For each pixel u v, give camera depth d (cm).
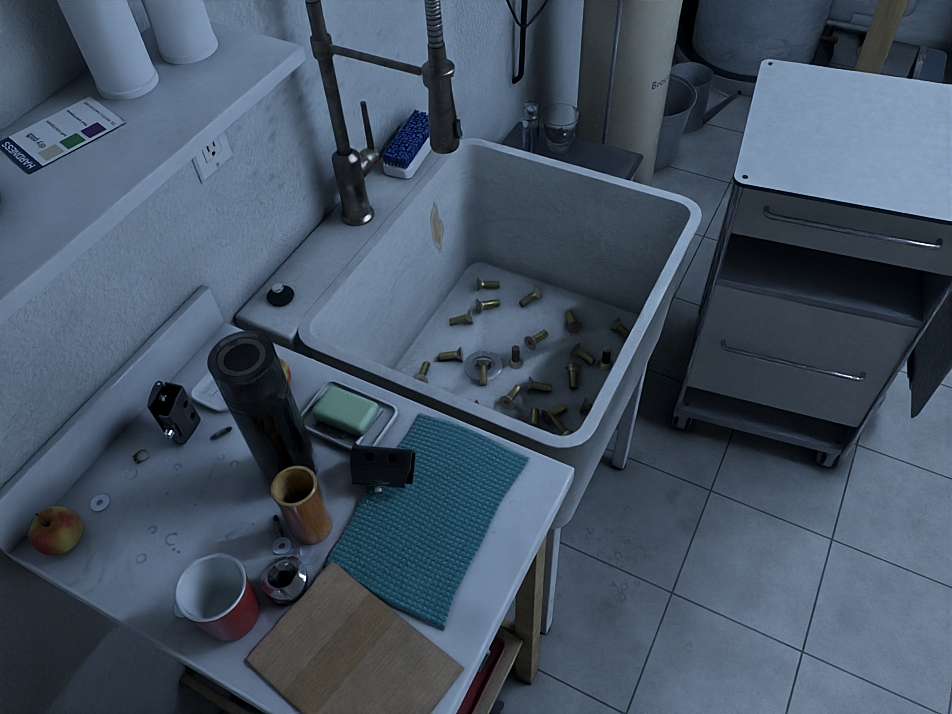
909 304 159.0
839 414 184.7
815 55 319.4
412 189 145.9
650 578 188.0
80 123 81.9
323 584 95.1
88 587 97.6
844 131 151.7
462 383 155.9
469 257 174.2
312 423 110.1
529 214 159.7
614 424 144.0
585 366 157.2
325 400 109.5
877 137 150.1
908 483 200.7
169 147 78.8
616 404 133.0
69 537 97.8
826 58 322.0
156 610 95.4
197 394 115.2
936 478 201.2
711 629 179.8
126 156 78.2
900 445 207.7
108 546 101.0
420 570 96.6
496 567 96.9
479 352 160.5
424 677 88.7
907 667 172.8
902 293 160.9
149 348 111.2
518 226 163.5
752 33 295.2
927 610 180.3
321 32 113.5
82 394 104.9
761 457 207.3
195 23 86.2
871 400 177.6
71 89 86.3
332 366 126.4
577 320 164.9
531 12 193.9
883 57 276.4
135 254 104.7
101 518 103.5
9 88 81.3
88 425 105.6
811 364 175.5
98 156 78.4
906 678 171.4
